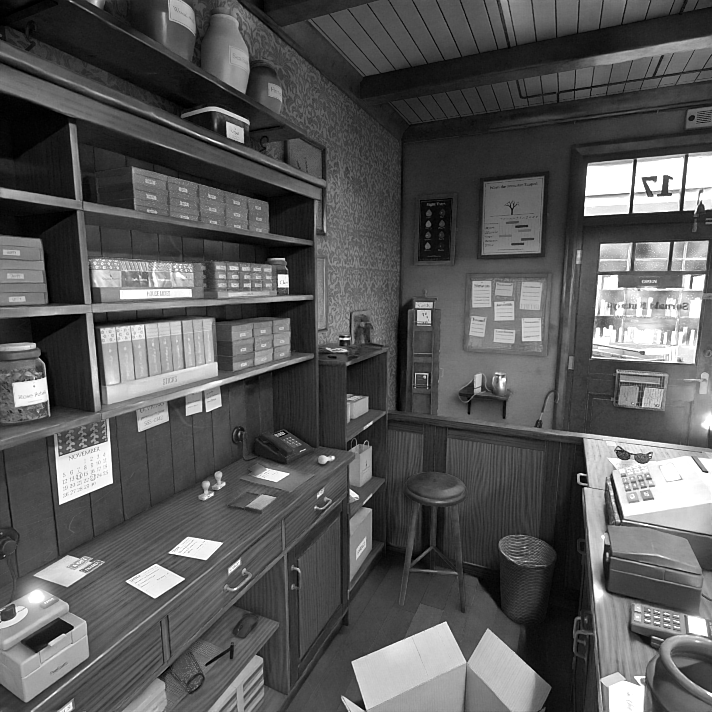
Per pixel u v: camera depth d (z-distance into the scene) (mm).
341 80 2657
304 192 1886
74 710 933
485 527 2568
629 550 1095
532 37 2340
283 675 1735
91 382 1118
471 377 3787
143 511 1563
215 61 1549
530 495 2439
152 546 1356
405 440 2699
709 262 3050
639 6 2072
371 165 3193
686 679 633
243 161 1524
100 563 1268
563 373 3473
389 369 3820
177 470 1693
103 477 1412
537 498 2425
